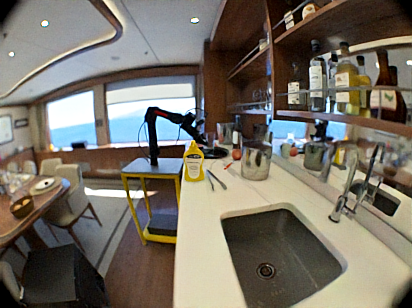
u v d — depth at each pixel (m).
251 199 0.505
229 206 0.470
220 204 0.483
